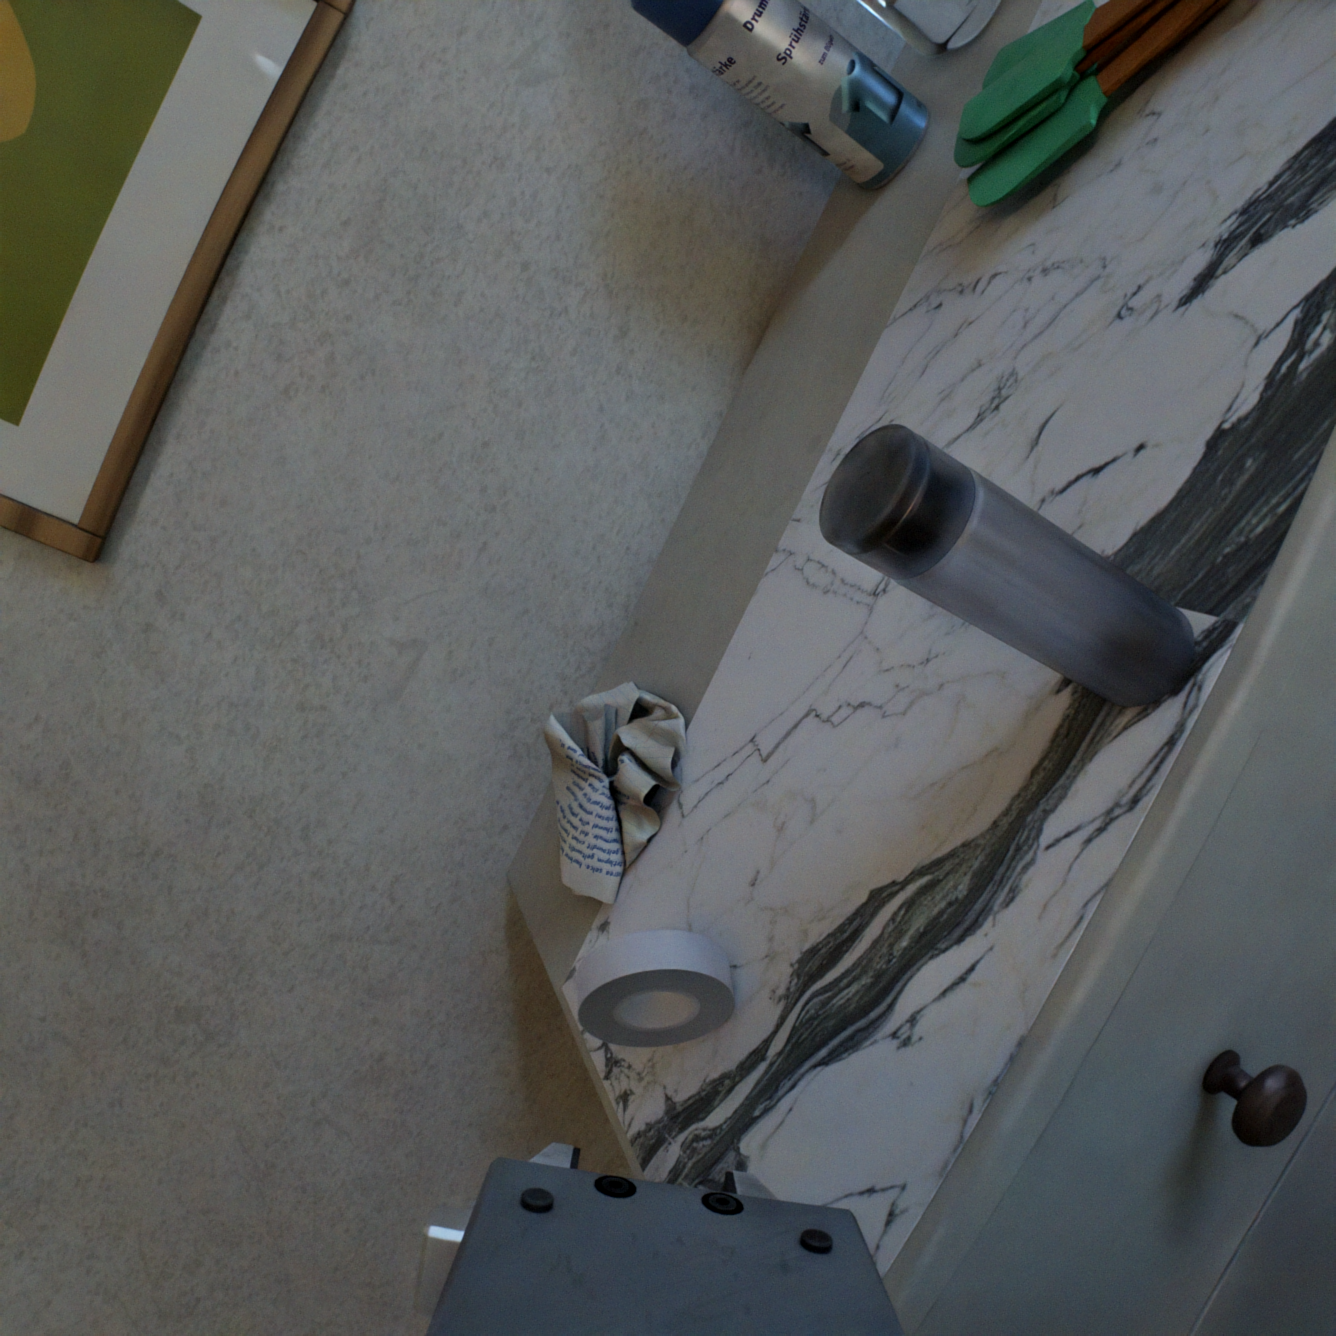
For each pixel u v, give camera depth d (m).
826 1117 0.353
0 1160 0.658
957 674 0.381
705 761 0.527
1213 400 0.322
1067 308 0.408
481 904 0.750
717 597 0.595
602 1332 0.128
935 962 0.336
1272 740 0.307
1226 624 0.287
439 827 0.719
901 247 0.560
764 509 0.585
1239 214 0.338
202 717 0.635
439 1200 0.810
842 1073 0.354
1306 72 0.335
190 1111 0.704
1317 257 0.301
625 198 0.649
